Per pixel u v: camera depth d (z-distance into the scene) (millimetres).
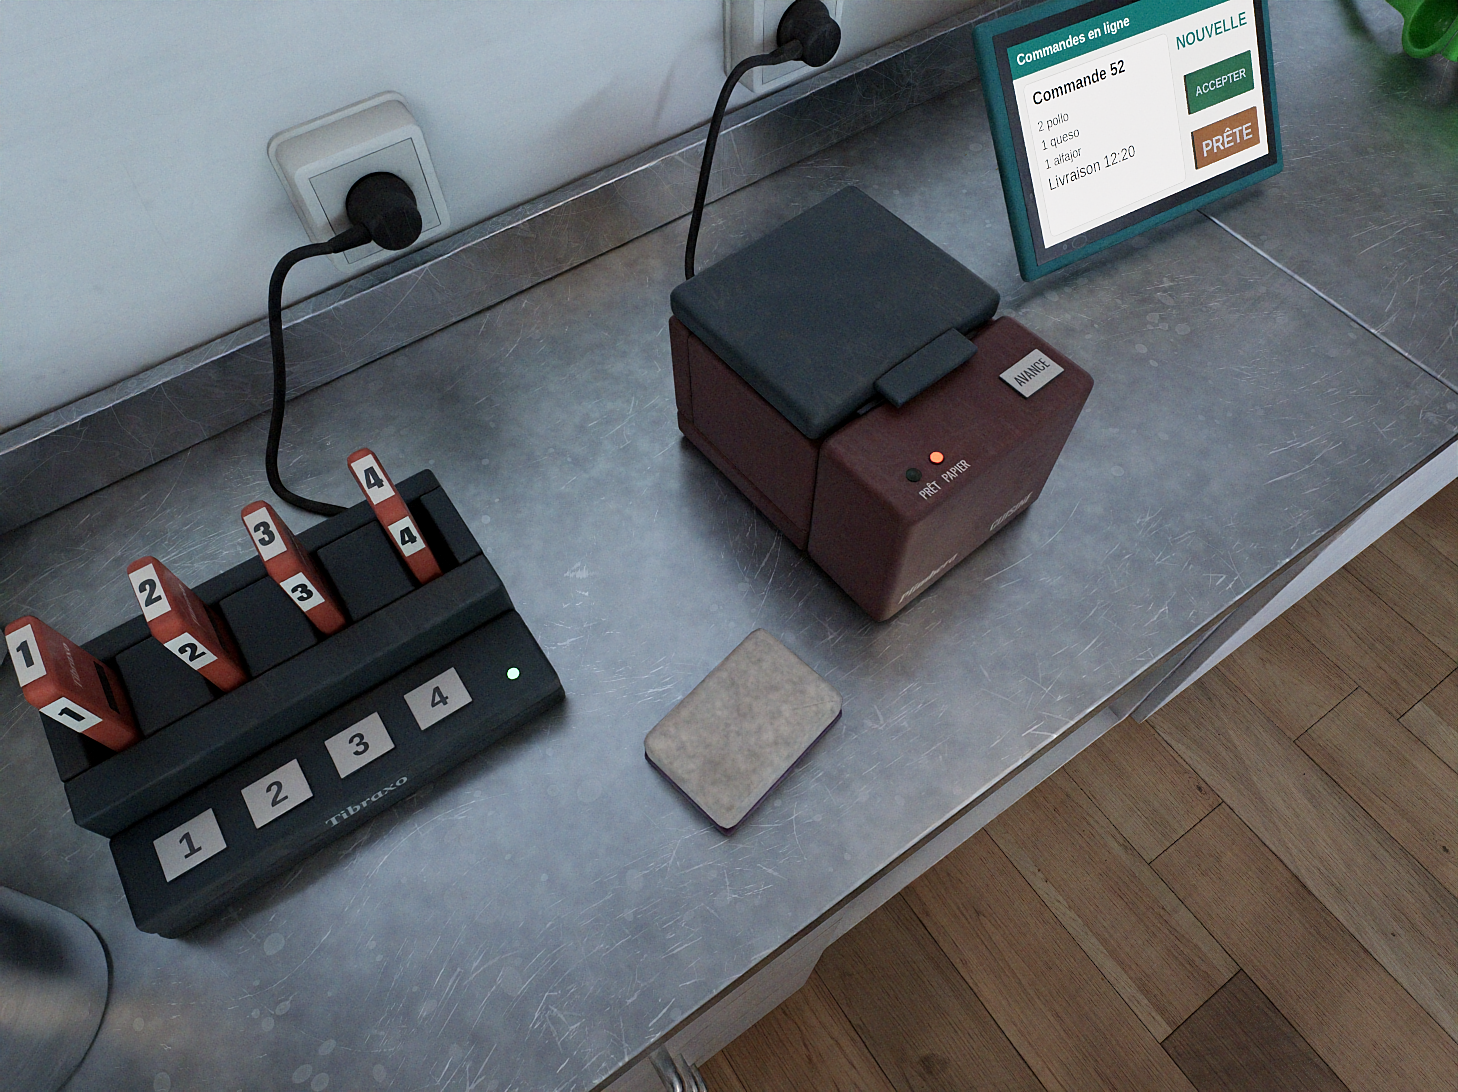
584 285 704
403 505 462
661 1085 944
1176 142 695
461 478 615
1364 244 715
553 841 494
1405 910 1311
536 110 621
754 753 484
